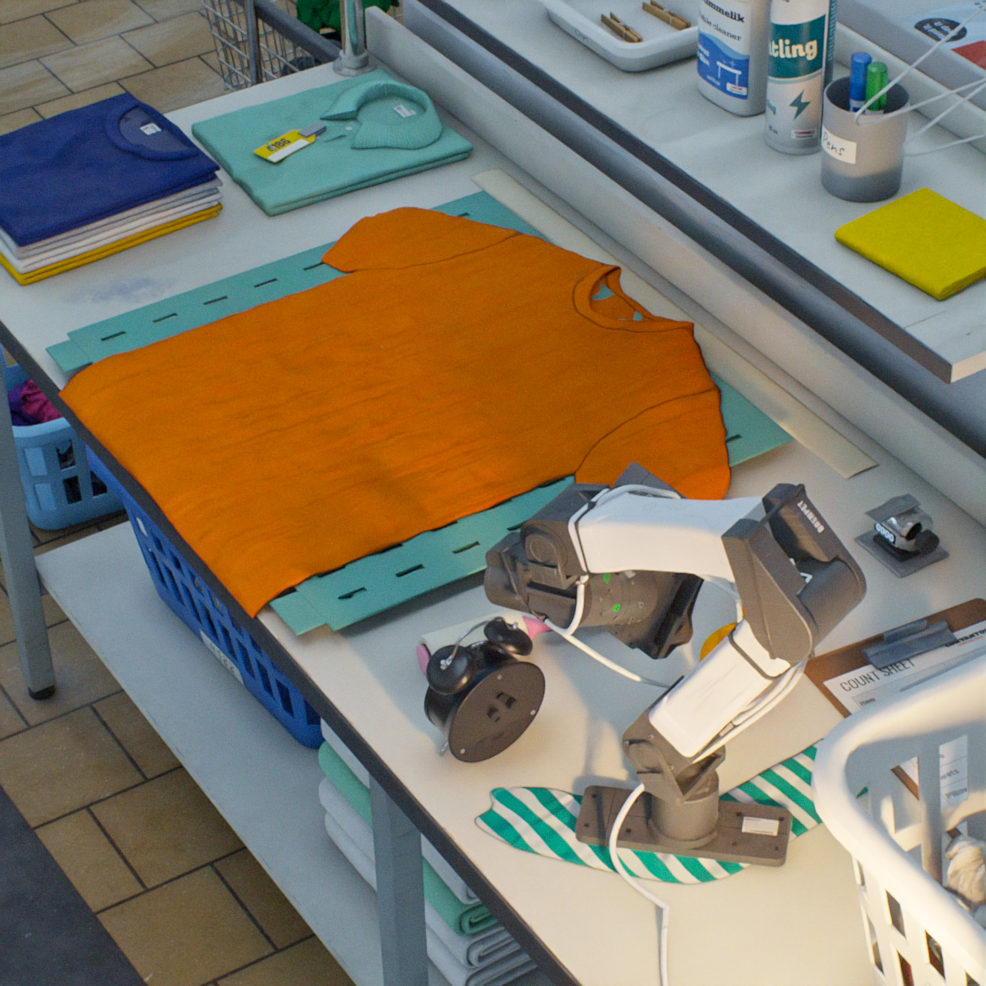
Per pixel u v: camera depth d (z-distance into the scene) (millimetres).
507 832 2356
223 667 3524
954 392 2803
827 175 2431
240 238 3214
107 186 3182
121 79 5443
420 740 2465
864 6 2681
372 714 2495
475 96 3384
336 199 3288
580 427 2828
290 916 3478
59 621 3990
